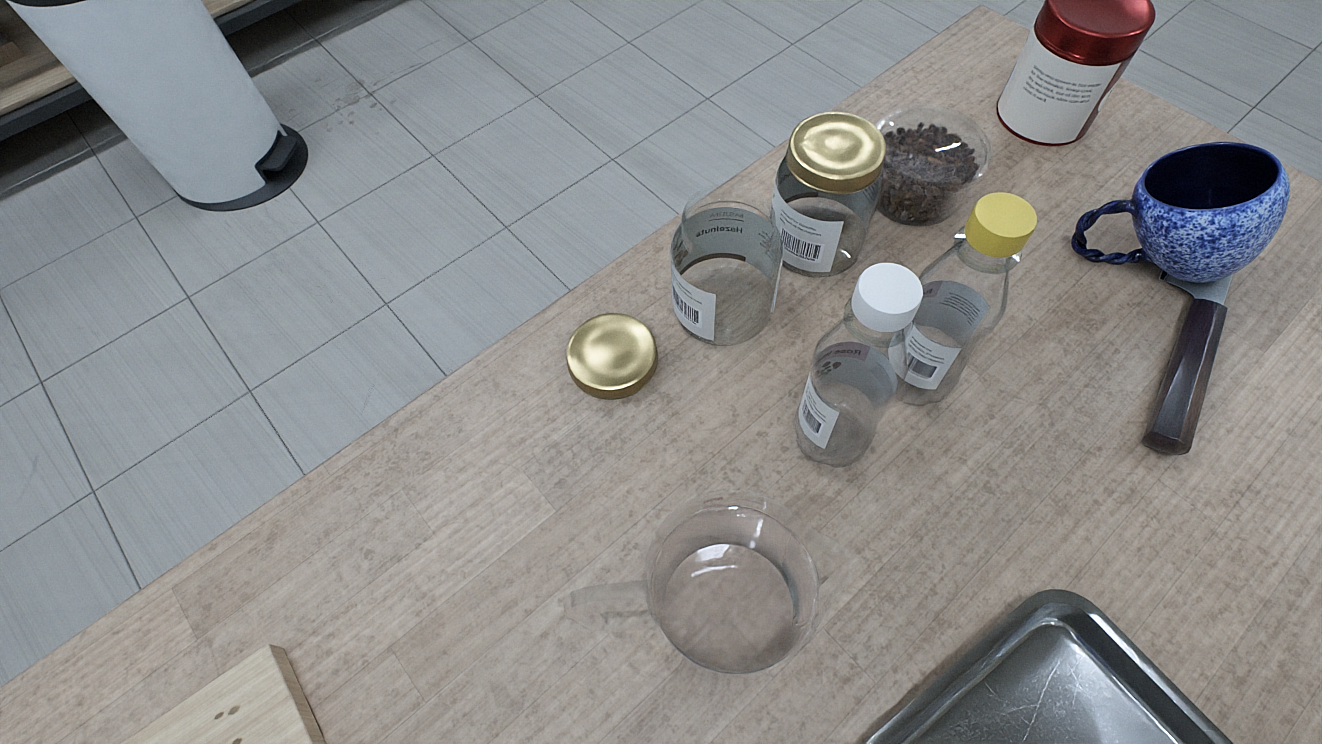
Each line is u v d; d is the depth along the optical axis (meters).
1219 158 0.527
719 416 0.512
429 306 1.623
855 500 0.477
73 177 1.874
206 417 1.498
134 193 1.837
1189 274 0.525
